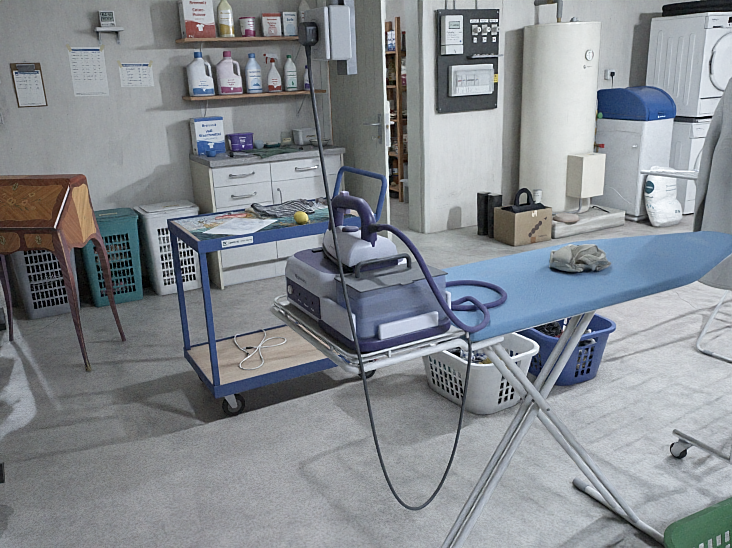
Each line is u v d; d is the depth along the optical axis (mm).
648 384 3117
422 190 5866
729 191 2242
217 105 4825
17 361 3648
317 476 2521
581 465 2114
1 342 3917
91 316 4271
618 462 2536
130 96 4538
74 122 4415
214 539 2211
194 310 4301
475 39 5654
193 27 4463
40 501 2450
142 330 4006
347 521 2269
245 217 3092
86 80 4389
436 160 5830
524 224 5427
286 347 3236
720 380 3130
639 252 1958
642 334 3665
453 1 5535
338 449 2690
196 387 3263
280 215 3070
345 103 4995
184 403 3112
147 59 4533
